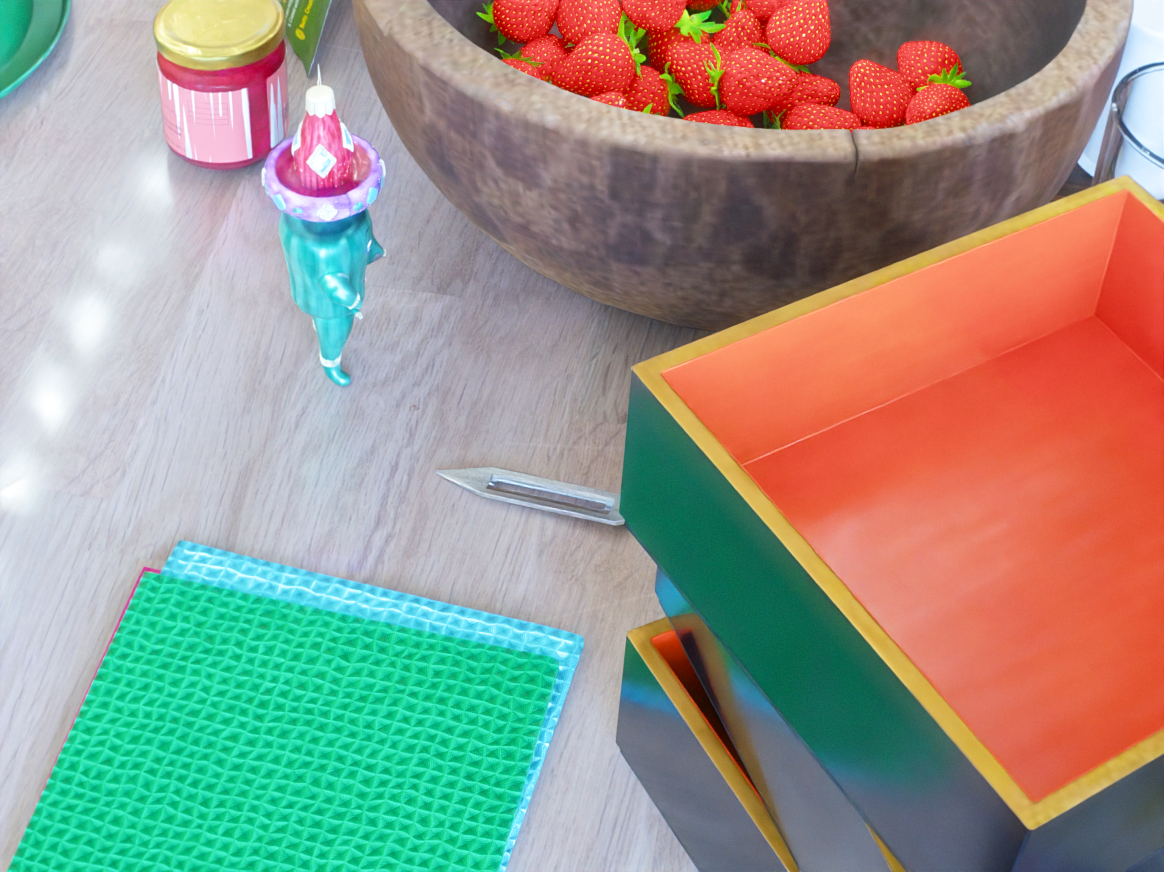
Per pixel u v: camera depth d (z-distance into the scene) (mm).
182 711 867
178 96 1087
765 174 886
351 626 903
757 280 939
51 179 1117
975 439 777
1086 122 961
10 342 1027
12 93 1170
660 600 822
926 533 743
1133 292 803
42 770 851
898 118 1070
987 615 718
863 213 907
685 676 847
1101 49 956
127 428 989
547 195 929
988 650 707
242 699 873
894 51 1150
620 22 1075
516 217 958
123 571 928
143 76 1184
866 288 735
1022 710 690
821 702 665
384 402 1009
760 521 659
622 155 892
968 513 751
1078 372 806
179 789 840
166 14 1087
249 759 852
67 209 1099
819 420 771
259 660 888
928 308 762
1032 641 711
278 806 837
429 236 1095
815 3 1078
